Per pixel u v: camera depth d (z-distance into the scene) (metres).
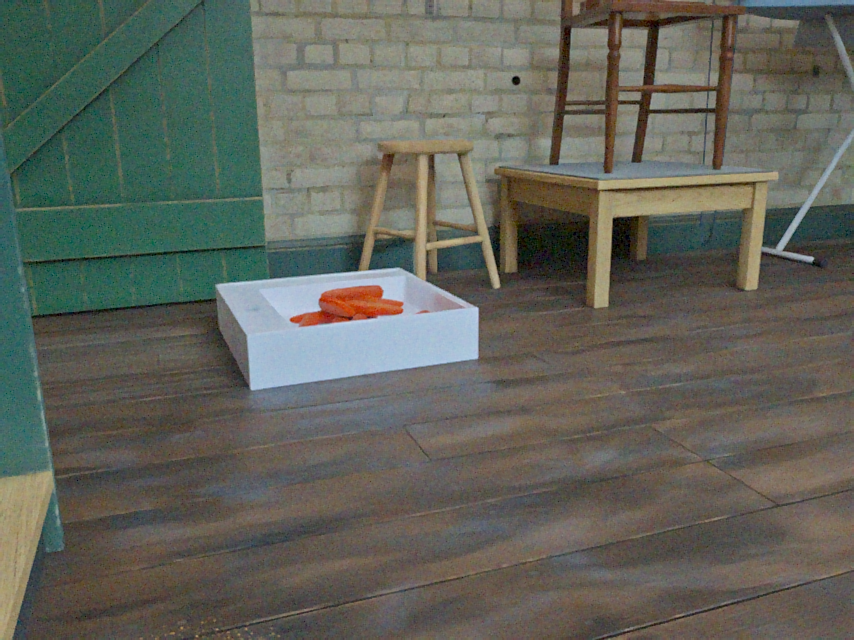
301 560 0.915
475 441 1.244
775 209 3.047
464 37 2.459
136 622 0.805
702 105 2.826
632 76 2.699
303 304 1.908
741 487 1.080
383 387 1.497
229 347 1.758
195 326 1.956
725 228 2.977
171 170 2.092
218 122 2.107
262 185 2.193
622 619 0.801
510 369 1.595
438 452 1.205
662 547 0.934
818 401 1.398
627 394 1.445
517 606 0.824
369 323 1.551
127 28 1.953
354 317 1.729
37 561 0.879
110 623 0.804
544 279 2.467
